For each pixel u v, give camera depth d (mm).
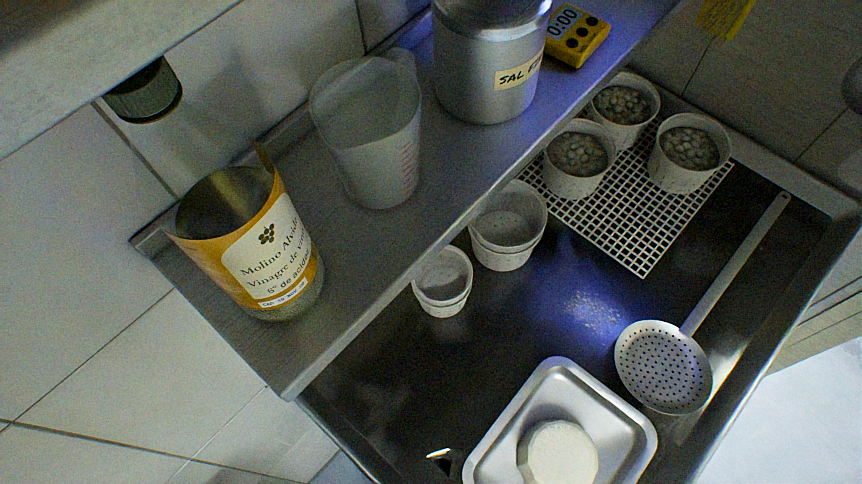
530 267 992
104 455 686
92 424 628
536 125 582
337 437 833
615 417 871
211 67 453
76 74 168
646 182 1060
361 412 887
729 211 1033
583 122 1019
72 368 547
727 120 1096
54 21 155
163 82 267
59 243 445
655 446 829
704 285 968
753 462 1594
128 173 454
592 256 999
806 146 1017
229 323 489
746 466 1590
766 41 933
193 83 449
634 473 813
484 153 567
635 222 1027
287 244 399
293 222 401
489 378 906
